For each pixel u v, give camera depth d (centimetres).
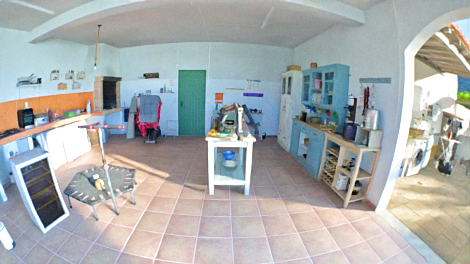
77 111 334.4
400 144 162.7
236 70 521.3
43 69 219.4
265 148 462.1
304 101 390.2
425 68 277.2
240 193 249.1
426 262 73.4
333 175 250.8
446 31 97.6
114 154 350.0
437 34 106.3
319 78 347.5
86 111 379.7
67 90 317.4
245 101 543.7
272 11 256.7
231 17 307.6
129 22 283.0
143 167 306.0
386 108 180.7
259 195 245.0
